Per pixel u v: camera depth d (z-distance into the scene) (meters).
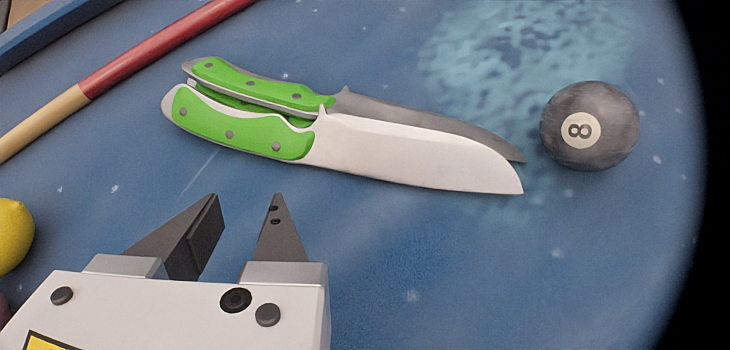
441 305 0.185
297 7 0.351
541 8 0.294
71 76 0.363
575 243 0.187
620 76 0.241
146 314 0.081
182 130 0.287
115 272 0.106
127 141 0.292
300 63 0.306
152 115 0.303
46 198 0.275
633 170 0.202
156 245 0.124
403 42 0.298
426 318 0.182
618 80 0.240
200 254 0.139
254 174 0.251
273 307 0.080
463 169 0.208
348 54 0.301
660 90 0.228
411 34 0.302
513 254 0.191
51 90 0.357
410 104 0.261
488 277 0.188
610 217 0.190
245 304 0.083
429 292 0.189
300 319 0.078
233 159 0.262
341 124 0.229
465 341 0.173
